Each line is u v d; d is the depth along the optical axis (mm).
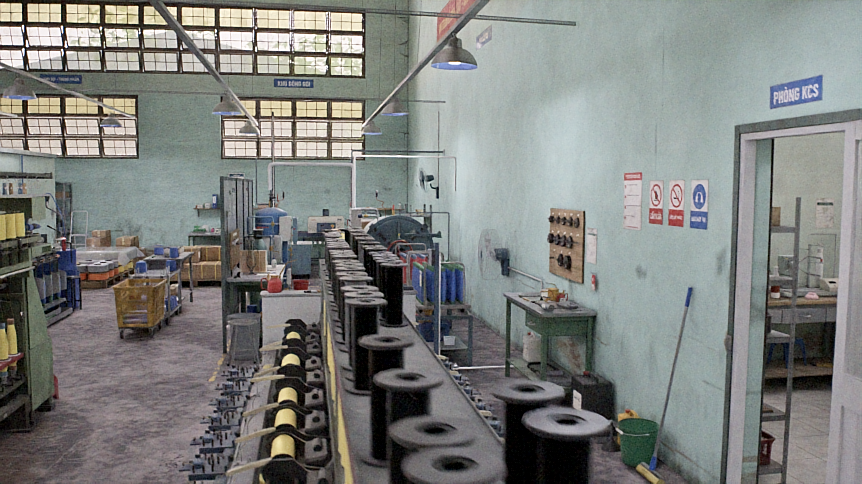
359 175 16895
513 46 8296
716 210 4184
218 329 9257
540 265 7407
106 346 8194
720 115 4129
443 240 12688
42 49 15505
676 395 4657
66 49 15650
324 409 2536
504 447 807
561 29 6721
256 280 7997
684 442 4553
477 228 10145
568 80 6559
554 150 6956
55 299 10183
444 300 7324
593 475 4607
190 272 11371
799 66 3437
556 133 6895
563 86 6690
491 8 9263
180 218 16269
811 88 3352
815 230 6976
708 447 4272
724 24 4068
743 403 4018
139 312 8595
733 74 3991
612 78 5608
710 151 4240
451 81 11875
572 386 5776
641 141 5131
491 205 9363
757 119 3780
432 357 1718
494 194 9208
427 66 14221
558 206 6860
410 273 8753
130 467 4661
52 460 4744
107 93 15790
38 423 5484
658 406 4901
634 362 5268
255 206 16538
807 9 3367
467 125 10720
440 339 7713
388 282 2090
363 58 16784
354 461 1042
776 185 6863
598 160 5902
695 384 4423
